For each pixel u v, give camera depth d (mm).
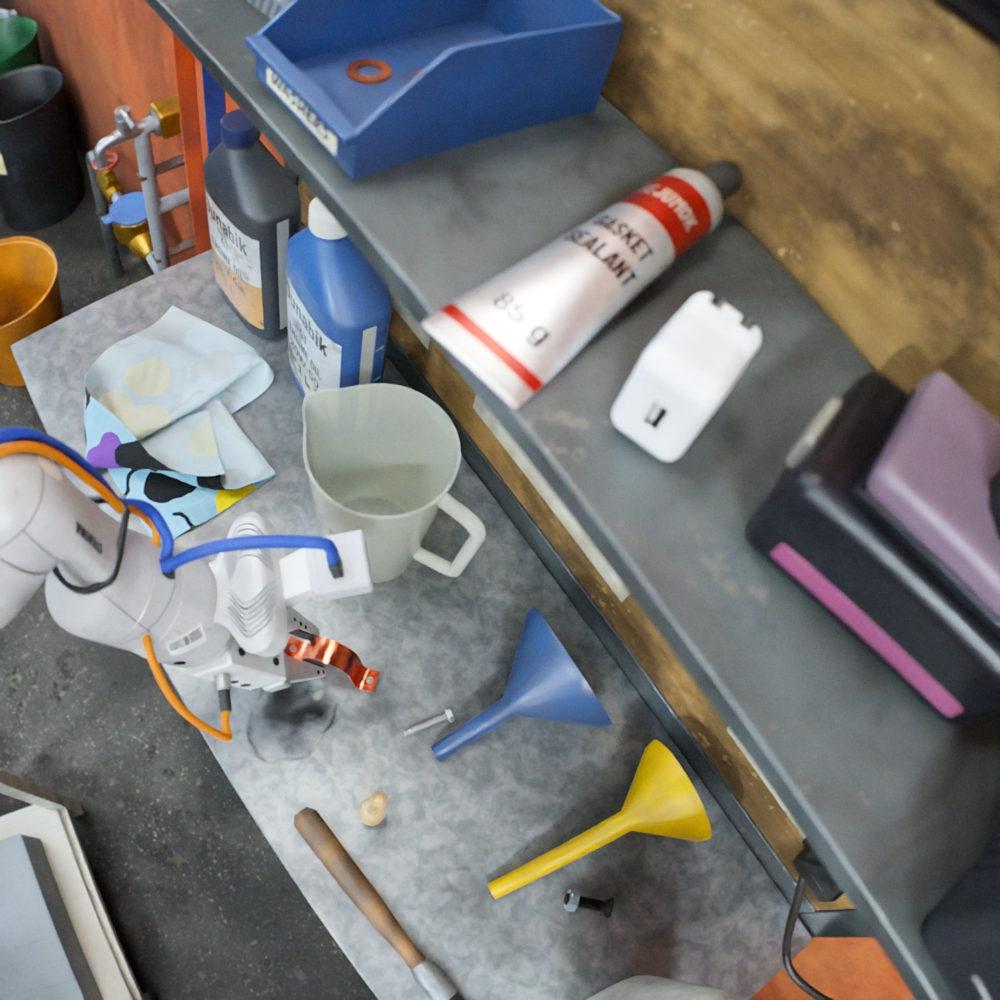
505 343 299
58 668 1480
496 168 343
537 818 654
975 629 236
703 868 659
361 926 598
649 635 649
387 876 616
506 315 301
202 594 481
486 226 327
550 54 317
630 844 658
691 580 280
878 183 286
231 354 760
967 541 221
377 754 652
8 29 1652
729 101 323
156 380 724
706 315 265
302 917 1395
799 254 343
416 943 600
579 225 337
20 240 1551
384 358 668
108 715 1467
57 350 739
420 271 311
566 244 309
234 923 1368
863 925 571
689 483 295
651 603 278
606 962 617
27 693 1449
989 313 274
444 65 291
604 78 352
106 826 1388
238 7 372
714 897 651
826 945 711
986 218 252
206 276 801
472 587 721
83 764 1422
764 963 634
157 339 747
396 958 592
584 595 706
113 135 1012
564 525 676
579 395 301
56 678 1472
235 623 487
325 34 344
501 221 330
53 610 427
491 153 347
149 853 1386
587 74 343
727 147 341
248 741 637
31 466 351
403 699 673
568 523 669
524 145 353
